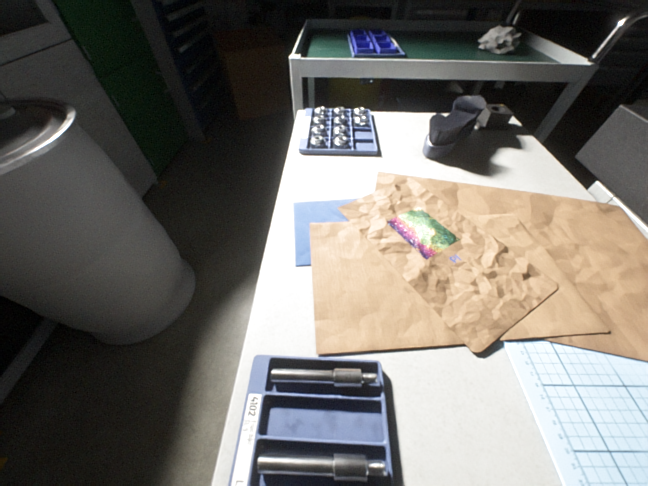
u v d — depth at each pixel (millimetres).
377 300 288
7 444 787
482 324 267
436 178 441
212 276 1191
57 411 846
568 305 281
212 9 2135
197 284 1164
